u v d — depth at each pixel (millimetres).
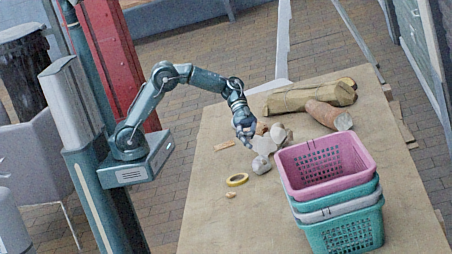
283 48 5273
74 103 2940
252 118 2773
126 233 3128
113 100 5344
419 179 2348
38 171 4236
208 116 3382
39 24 5430
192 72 2798
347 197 2007
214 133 3178
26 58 5351
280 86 3468
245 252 2254
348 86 3081
